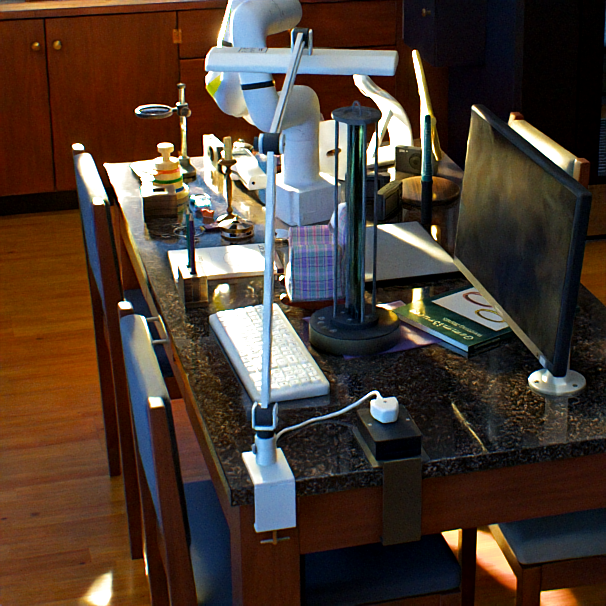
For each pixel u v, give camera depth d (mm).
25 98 5453
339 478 2404
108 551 3574
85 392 4323
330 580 2618
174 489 2460
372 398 2643
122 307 2763
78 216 5630
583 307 3014
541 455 2500
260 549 2419
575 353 2819
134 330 2689
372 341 2791
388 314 2886
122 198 3567
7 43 5378
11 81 5421
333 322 2833
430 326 2892
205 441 2687
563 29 5149
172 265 3162
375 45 5773
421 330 2903
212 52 2735
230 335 2827
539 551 2744
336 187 2759
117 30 5475
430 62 5463
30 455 3988
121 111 5567
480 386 2690
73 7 5408
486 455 2470
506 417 2584
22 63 5413
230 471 2406
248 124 5721
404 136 3848
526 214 2519
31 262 5213
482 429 2543
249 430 2531
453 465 2457
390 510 2443
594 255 5330
